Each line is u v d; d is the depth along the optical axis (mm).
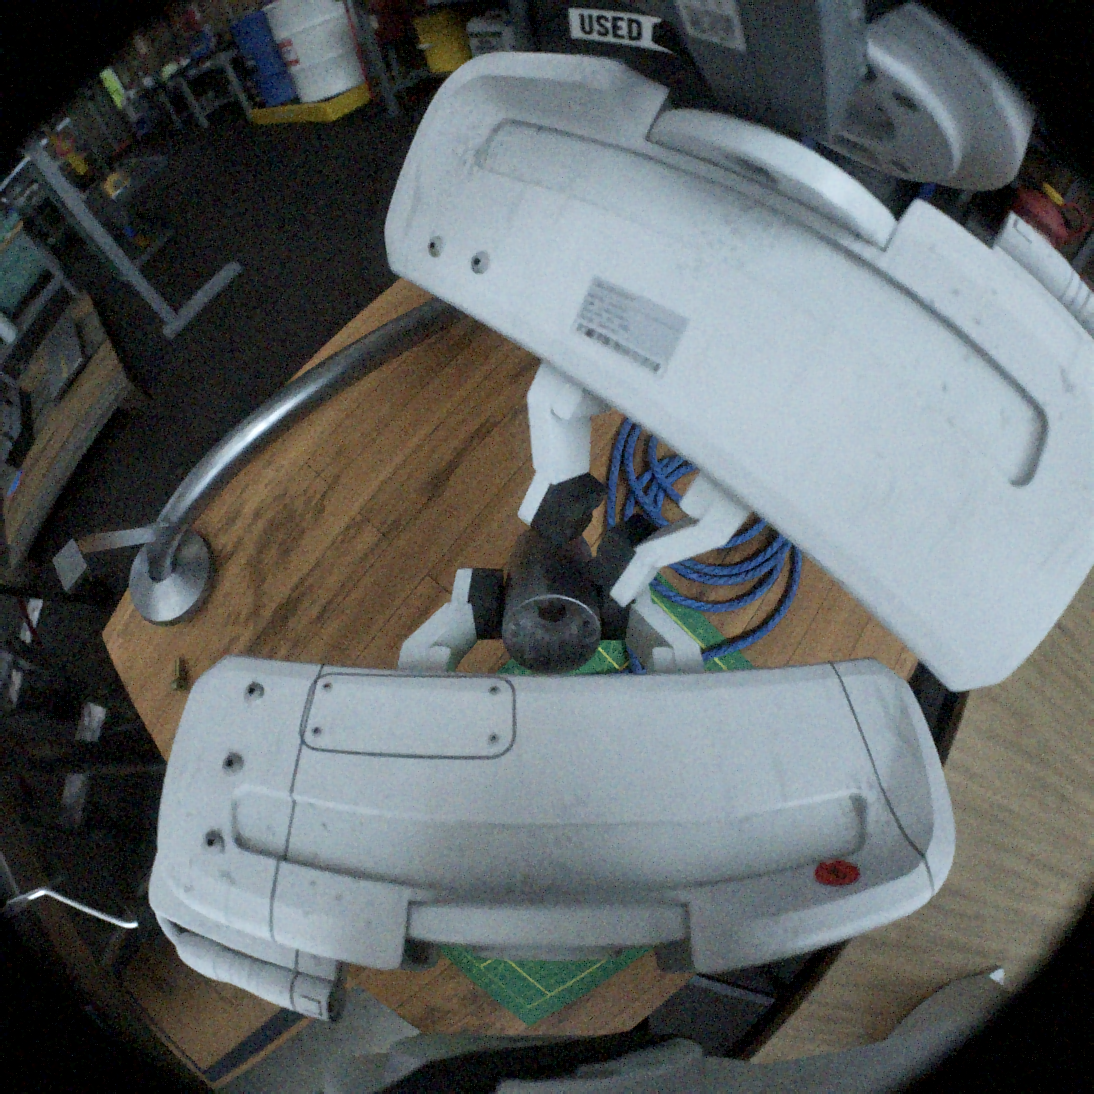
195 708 102
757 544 335
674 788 93
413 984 249
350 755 98
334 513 375
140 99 2753
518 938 60
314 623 347
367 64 1770
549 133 89
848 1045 181
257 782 90
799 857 79
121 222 1684
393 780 94
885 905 58
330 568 360
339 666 118
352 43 1645
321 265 1413
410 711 107
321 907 70
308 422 409
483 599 146
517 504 362
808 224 66
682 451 97
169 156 2717
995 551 63
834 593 317
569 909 64
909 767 85
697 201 78
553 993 240
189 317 1428
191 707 103
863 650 301
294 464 396
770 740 99
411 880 79
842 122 72
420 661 127
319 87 1844
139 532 258
